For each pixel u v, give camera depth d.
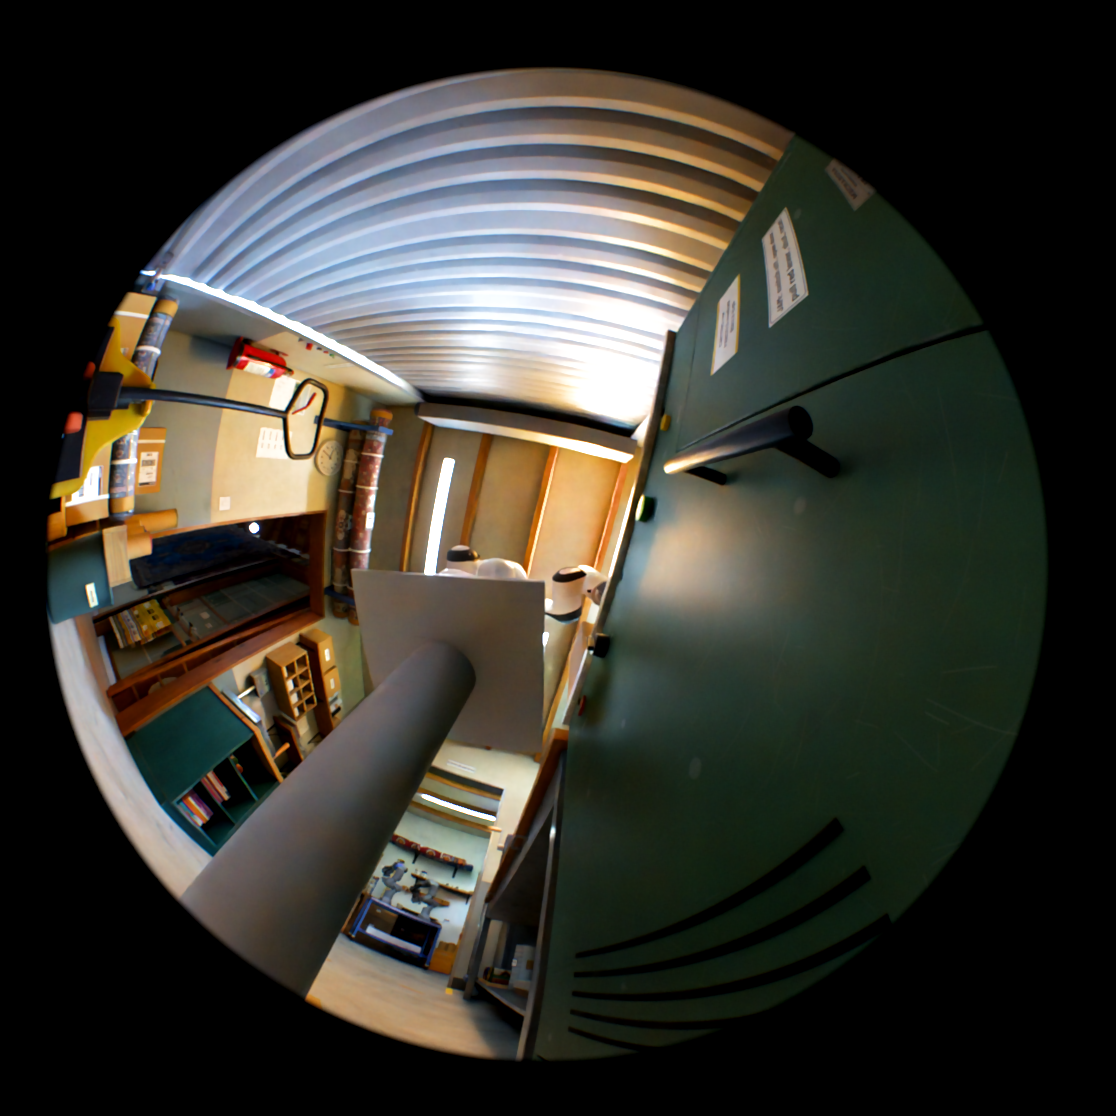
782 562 0.112
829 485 0.084
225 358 0.690
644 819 0.148
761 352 0.140
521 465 2.446
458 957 0.693
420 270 0.469
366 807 0.164
